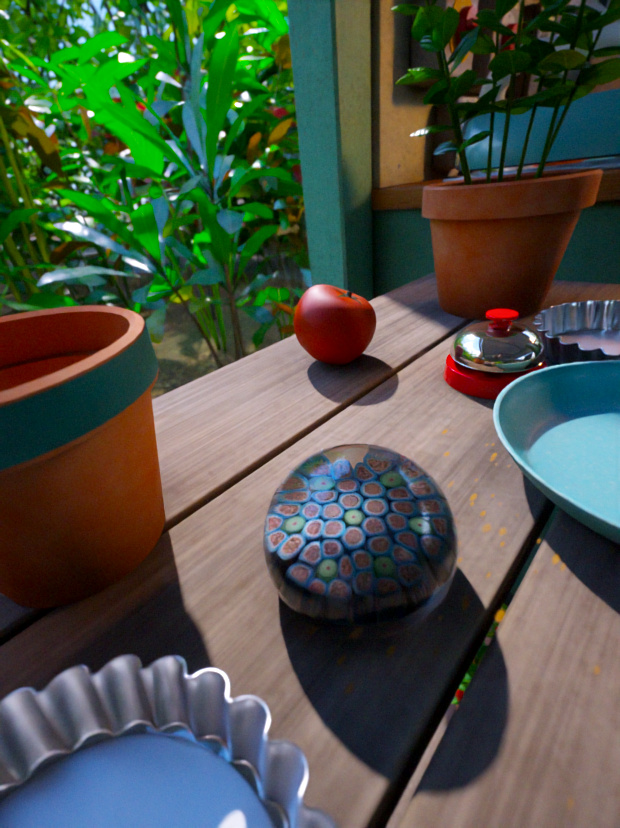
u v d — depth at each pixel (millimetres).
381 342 347
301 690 118
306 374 306
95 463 126
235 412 266
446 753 102
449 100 310
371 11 577
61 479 119
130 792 101
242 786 100
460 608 135
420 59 630
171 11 2395
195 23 2878
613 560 145
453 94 307
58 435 109
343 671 121
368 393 271
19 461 105
